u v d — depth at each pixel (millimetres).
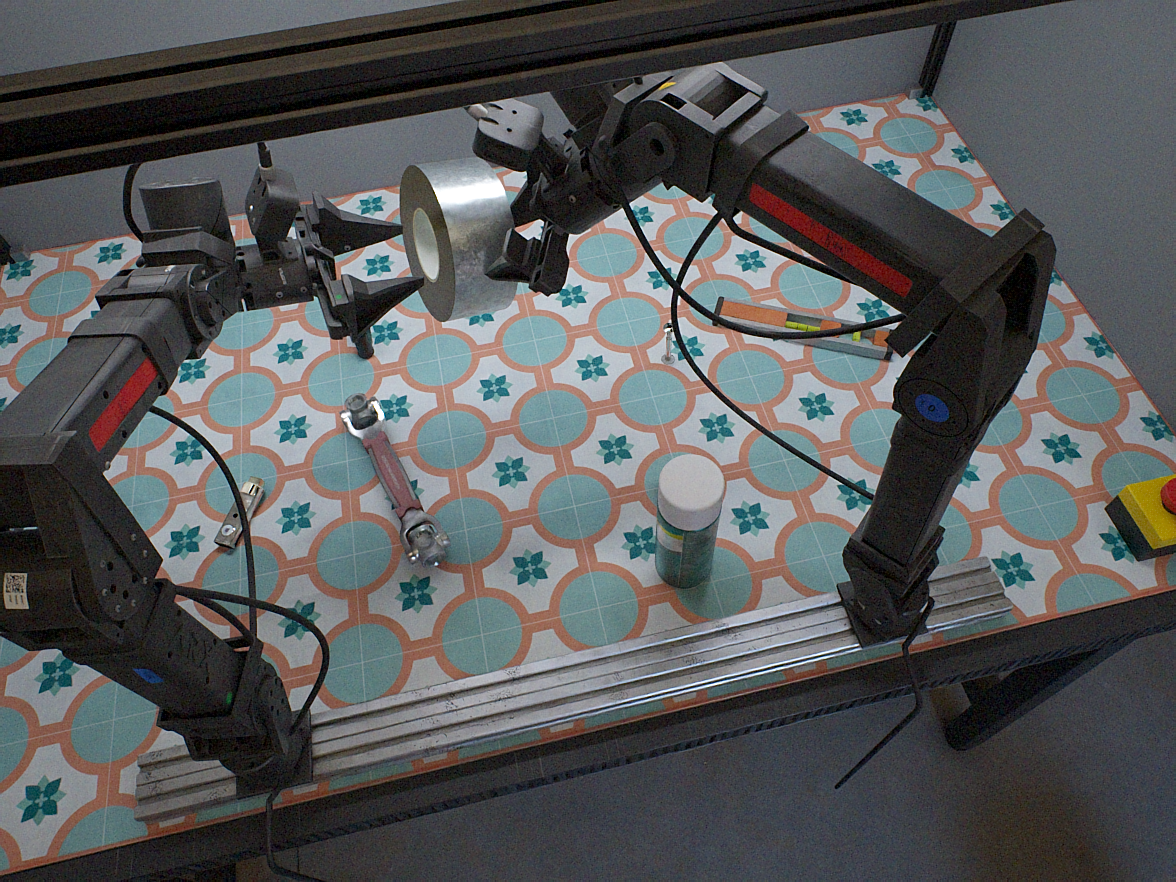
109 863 789
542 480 992
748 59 1238
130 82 215
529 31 222
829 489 971
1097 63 992
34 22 982
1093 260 1067
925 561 745
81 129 216
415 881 1566
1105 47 975
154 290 621
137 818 779
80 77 218
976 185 1233
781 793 1623
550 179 668
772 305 1124
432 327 1126
